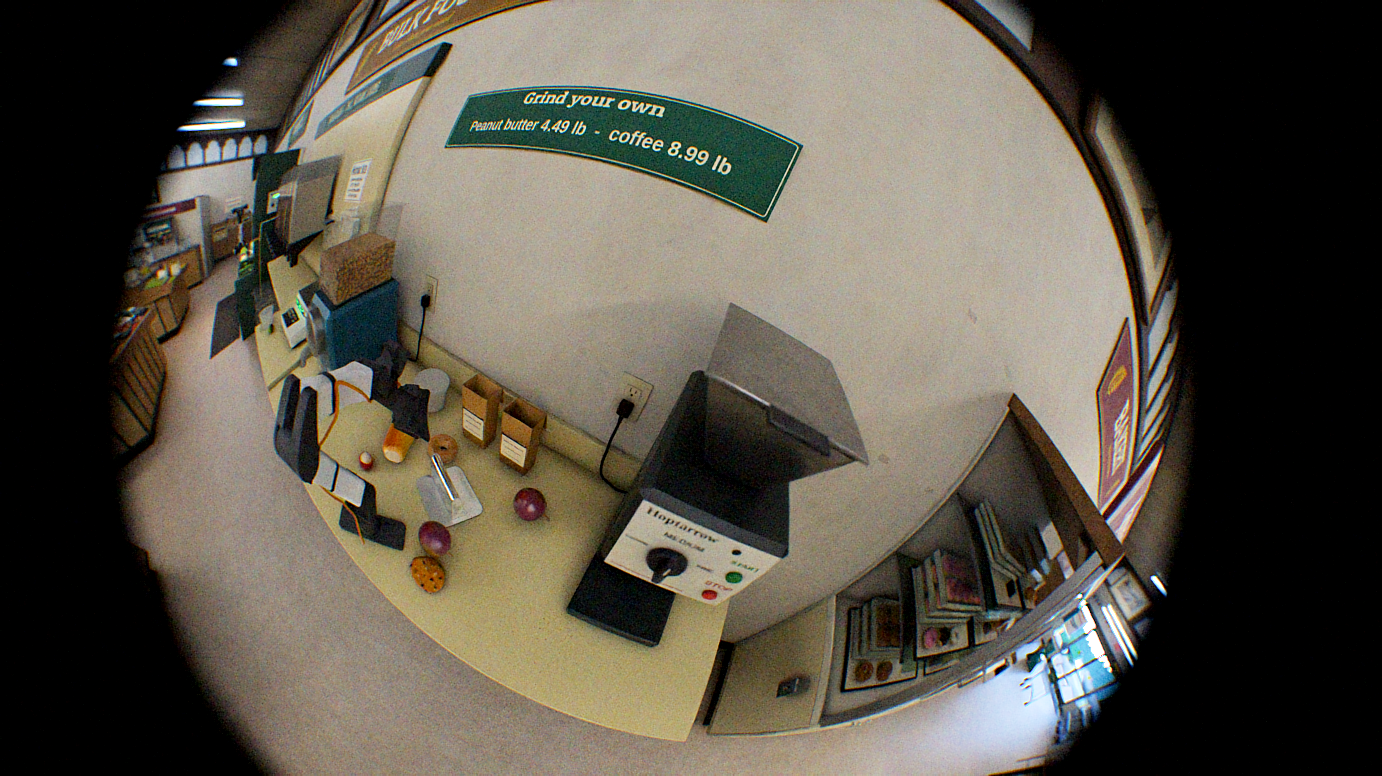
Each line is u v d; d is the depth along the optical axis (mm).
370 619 708
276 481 711
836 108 337
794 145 425
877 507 744
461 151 566
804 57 269
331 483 300
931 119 219
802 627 965
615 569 673
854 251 500
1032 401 393
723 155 480
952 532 671
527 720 729
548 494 796
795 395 337
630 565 431
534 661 449
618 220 603
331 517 409
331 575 705
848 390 635
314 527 801
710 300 637
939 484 648
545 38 328
